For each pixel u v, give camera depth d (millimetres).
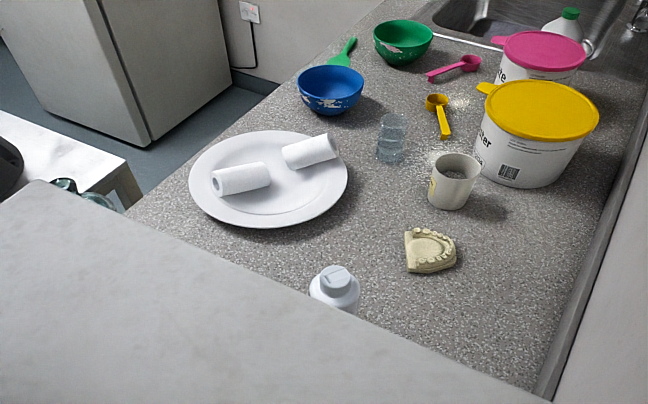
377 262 714
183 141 2185
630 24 1147
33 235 183
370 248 730
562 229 757
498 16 1494
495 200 795
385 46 988
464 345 631
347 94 946
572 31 1123
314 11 1920
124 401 143
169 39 1934
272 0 1972
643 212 574
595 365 452
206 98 2292
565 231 754
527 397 145
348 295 515
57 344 155
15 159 893
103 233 184
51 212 190
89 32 1653
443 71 993
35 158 911
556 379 544
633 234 567
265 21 2069
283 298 166
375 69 1035
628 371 367
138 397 144
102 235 183
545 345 632
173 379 148
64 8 1617
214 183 765
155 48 1895
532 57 852
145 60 1880
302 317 161
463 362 616
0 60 2600
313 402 144
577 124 730
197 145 2168
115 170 898
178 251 179
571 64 836
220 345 155
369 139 891
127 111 1928
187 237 741
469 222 764
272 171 825
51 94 2106
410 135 898
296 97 971
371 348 155
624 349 400
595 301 577
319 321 161
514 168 778
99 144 2168
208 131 2231
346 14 1865
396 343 156
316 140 782
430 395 145
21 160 897
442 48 1090
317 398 144
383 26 1038
